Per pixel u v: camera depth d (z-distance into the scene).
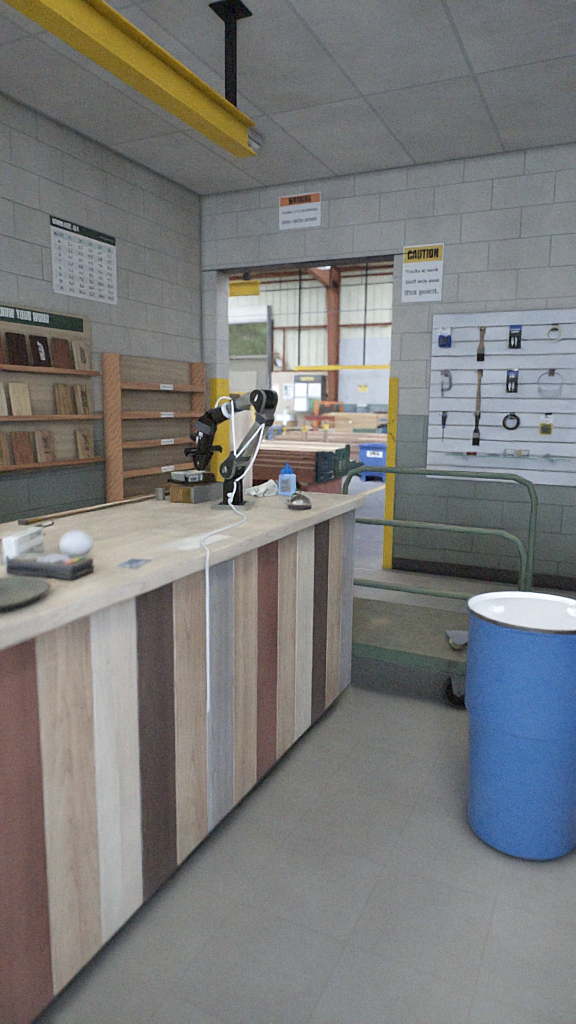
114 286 4.672
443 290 4.792
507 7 2.854
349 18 2.951
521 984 1.497
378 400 23.446
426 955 1.572
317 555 2.410
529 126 4.066
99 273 4.527
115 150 4.545
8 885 1.203
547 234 4.451
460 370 4.808
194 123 2.748
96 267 4.497
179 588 1.624
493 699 1.868
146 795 1.568
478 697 1.918
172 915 1.685
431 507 5.049
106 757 1.424
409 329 4.936
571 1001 1.456
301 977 1.508
